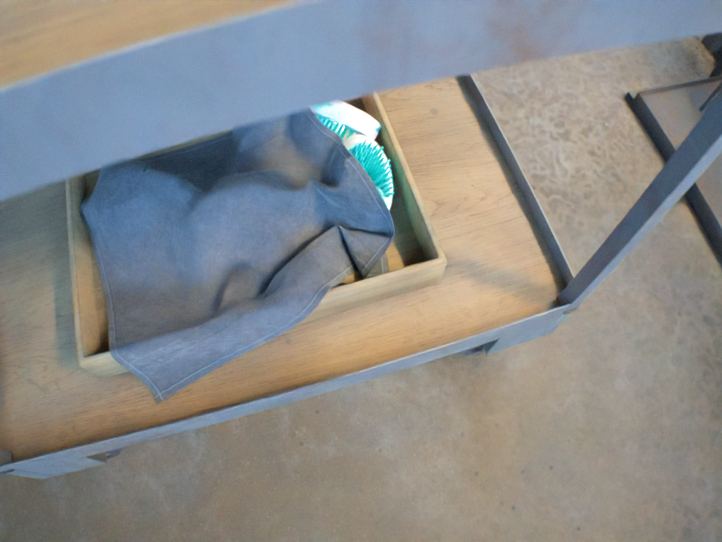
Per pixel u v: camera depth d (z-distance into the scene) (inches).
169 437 36.33
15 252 31.67
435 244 28.67
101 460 30.92
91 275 30.26
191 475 35.29
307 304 27.42
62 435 27.14
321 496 34.83
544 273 30.98
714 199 42.51
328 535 33.79
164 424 27.53
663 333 39.19
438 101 36.11
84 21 9.00
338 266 29.73
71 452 26.10
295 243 30.76
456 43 8.92
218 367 28.70
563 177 44.88
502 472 35.35
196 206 28.75
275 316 27.30
